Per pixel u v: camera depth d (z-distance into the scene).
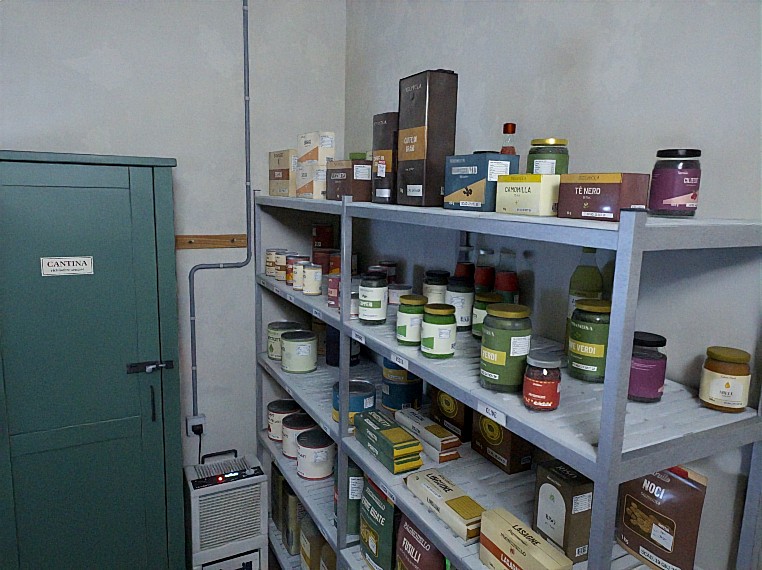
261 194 2.575
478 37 1.773
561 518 1.190
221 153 2.464
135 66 2.258
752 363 1.092
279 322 2.624
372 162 1.633
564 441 0.919
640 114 1.277
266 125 2.535
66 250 1.866
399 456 1.524
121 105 2.257
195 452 2.625
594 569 0.878
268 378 2.734
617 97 1.329
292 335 2.400
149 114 2.309
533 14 1.557
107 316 1.956
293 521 2.456
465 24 1.828
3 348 1.829
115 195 1.907
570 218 0.956
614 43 1.329
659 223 0.864
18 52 2.078
